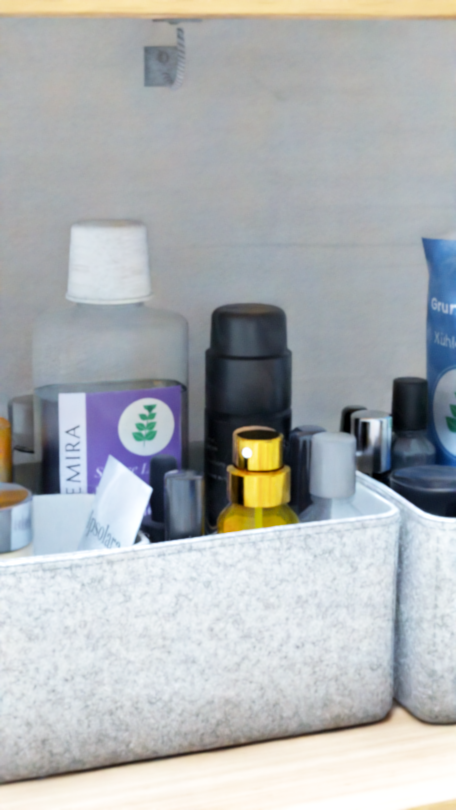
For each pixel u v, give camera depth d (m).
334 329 0.958
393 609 0.731
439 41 0.941
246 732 0.713
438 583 0.718
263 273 0.933
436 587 0.719
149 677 0.689
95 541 0.732
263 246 0.929
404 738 0.727
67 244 0.887
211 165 0.907
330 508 0.771
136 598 0.678
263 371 0.785
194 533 0.693
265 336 0.785
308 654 0.715
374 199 0.948
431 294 0.840
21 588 0.658
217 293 0.925
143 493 0.702
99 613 0.673
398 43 0.932
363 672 0.728
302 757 0.707
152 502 0.760
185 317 0.922
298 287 0.943
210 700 0.702
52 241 0.884
